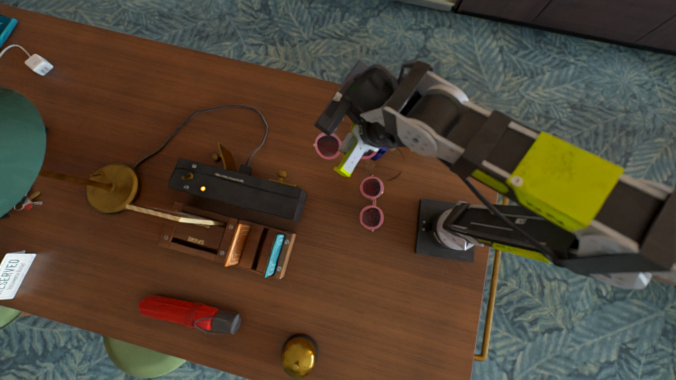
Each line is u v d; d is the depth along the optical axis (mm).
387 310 639
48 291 659
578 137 1657
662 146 1638
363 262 662
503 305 1473
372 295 646
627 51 1768
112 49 791
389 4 1867
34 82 772
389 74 318
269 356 623
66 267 670
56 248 679
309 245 672
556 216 253
